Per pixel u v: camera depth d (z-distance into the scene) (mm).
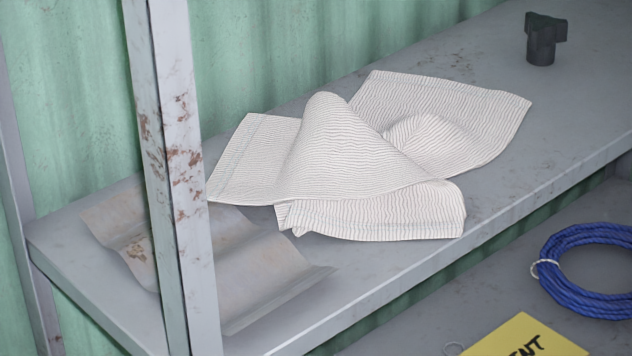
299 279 976
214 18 1145
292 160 1091
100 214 1053
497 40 1335
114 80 1085
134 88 740
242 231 1037
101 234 1040
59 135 1066
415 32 1349
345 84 1261
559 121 1182
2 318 1116
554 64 1283
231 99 1205
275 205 1067
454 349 1484
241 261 986
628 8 1396
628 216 1707
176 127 741
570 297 1516
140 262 996
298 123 1190
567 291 1522
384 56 1341
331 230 1024
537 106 1208
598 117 1186
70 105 1062
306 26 1224
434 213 1051
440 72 1276
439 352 1481
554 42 1268
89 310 985
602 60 1287
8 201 1029
